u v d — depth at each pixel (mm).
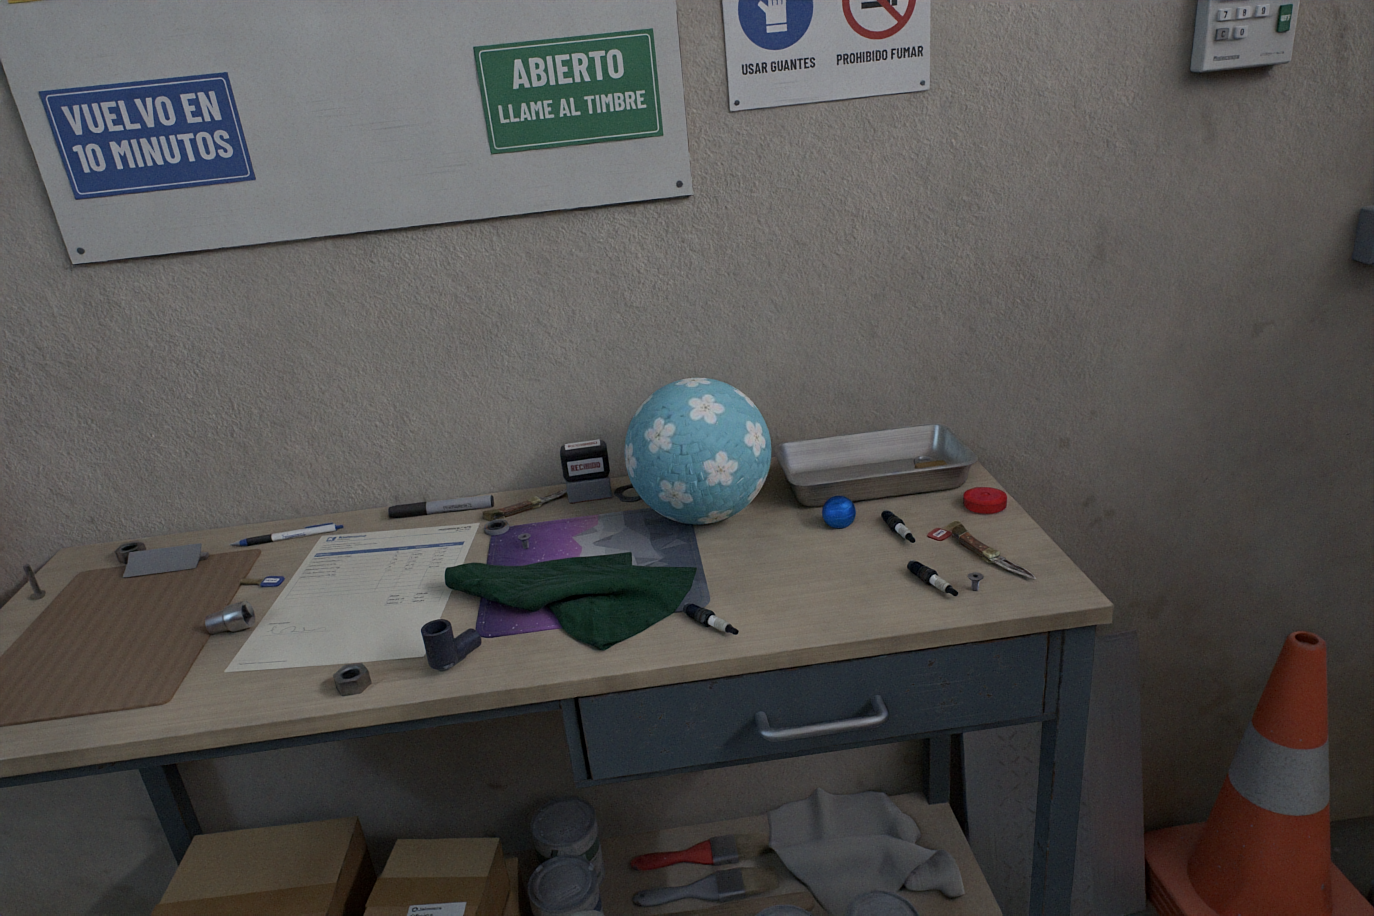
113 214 1168
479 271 1249
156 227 1179
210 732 930
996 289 1329
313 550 1249
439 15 1119
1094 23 1204
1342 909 1556
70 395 1260
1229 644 1616
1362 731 1725
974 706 1016
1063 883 1143
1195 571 1550
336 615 1098
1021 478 1451
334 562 1215
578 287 1270
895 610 1004
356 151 1168
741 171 1232
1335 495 1519
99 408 1270
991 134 1245
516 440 1346
